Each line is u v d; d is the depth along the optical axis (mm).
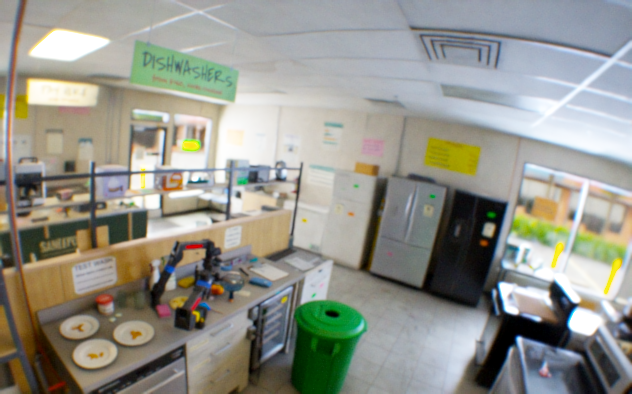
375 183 4950
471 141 4628
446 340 3437
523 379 1475
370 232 5411
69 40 2156
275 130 6712
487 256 4087
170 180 2174
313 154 6310
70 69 3366
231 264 2616
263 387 2468
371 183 4951
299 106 6290
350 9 1475
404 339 3416
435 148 4985
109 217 3724
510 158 4315
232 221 2744
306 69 3064
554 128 2918
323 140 6133
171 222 6677
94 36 2102
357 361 2959
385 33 1732
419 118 5042
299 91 4493
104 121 5107
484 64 1770
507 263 4195
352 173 5105
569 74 1407
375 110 5220
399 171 5417
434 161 5035
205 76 1925
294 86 4130
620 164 3259
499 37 1321
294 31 1965
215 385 2022
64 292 1529
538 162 4063
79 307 1614
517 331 2338
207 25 1953
